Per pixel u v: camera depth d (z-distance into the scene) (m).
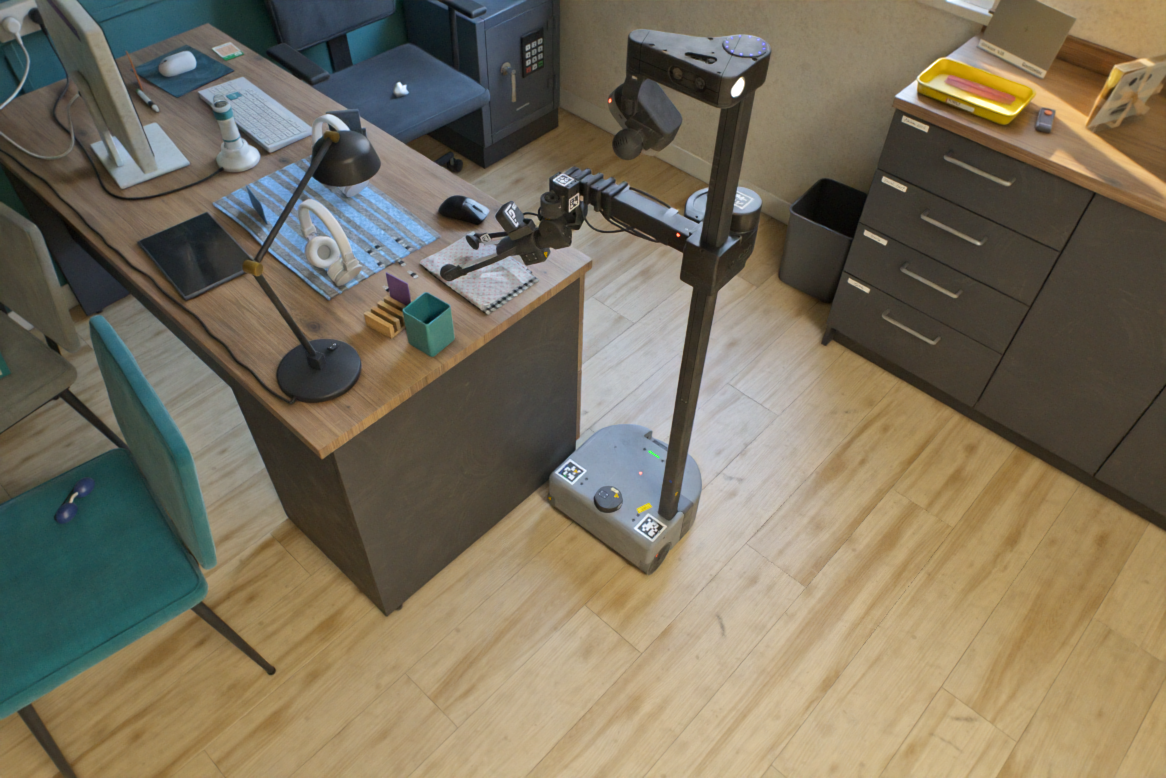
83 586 1.740
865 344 2.681
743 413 2.645
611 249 3.143
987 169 2.099
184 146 2.260
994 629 2.189
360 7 2.920
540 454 2.341
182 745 1.993
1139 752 1.993
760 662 2.129
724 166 1.416
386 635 2.171
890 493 2.456
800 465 2.518
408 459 1.877
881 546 2.344
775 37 2.839
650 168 3.469
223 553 2.320
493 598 2.238
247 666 2.117
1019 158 2.019
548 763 1.971
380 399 1.701
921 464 2.523
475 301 1.865
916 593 2.253
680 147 3.406
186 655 2.134
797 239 2.864
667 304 2.956
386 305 1.826
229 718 2.034
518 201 3.325
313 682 2.091
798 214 2.909
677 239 1.638
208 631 2.175
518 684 2.091
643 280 3.035
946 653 2.147
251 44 2.906
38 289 2.024
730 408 2.657
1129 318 2.059
